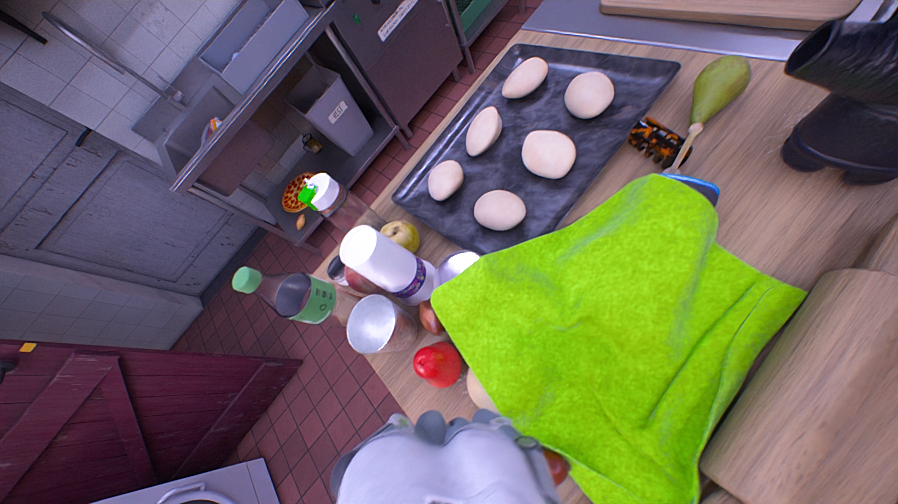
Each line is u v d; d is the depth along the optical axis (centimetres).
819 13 37.9
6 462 92.5
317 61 187.7
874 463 25.0
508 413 33.8
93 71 135.4
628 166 42.9
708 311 33.0
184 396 127.0
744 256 33.6
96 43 131.7
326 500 136.3
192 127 157.5
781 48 40.0
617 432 32.5
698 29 46.1
